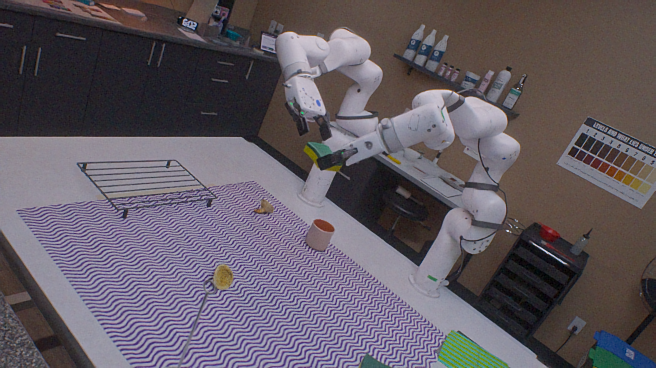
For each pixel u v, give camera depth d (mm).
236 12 4347
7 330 787
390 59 3718
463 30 3364
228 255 1299
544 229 2877
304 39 1239
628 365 2321
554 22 3021
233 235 1400
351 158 1061
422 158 3586
